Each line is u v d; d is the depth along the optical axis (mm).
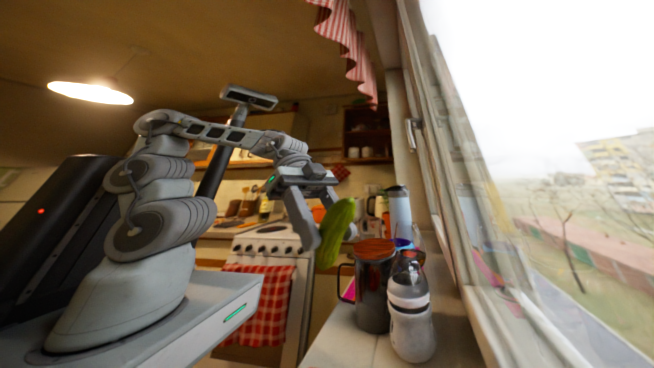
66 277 351
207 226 406
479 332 213
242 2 1078
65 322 259
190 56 1529
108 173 385
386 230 801
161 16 1155
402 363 247
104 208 408
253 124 1937
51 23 1185
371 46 1466
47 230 342
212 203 434
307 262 952
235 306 364
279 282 874
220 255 1100
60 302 341
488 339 186
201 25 1229
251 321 821
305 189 305
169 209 348
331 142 1973
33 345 260
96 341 253
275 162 364
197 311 320
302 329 850
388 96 1316
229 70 1735
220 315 336
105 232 403
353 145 1886
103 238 401
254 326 813
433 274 469
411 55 574
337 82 2002
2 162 1708
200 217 387
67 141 2050
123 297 279
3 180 1658
